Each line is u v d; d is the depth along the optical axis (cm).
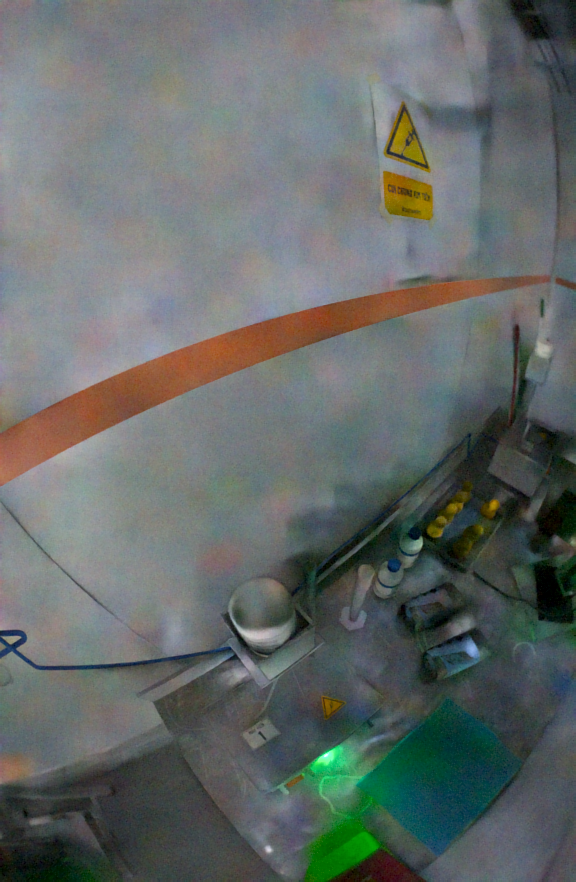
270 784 31.7
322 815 32.6
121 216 22.2
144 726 78.9
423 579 73.9
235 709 43.3
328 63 20.0
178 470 41.4
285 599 27.0
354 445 66.0
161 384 34.1
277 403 46.7
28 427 26.1
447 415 96.0
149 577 47.2
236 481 49.3
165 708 53.6
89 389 29.0
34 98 9.3
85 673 48.0
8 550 29.3
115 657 51.5
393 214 41.2
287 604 26.6
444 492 92.6
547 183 84.2
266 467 52.0
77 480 32.5
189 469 42.5
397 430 75.9
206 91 17.7
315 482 63.3
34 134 12.1
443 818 25.9
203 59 14.6
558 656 46.0
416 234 46.8
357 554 77.5
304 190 31.2
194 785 82.2
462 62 25.1
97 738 65.4
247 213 29.3
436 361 73.3
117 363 29.8
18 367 23.1
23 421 25.5
